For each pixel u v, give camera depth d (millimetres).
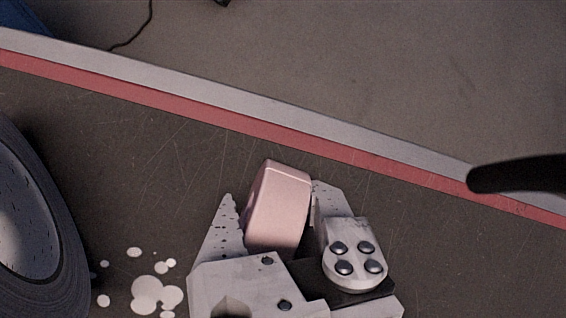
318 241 155
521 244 262
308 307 99
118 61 244
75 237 188
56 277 143
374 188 241
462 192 258
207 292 102
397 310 104
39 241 165
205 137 222
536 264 263
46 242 165
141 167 212
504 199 266
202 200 217
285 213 158
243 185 223
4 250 162
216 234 141
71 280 155
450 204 251
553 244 270
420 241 243
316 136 241
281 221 156
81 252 185
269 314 96
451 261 246
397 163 250
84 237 200
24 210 169
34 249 163
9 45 228
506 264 256
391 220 240
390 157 277
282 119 263
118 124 213
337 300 107
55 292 134
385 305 106
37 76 205
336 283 108
